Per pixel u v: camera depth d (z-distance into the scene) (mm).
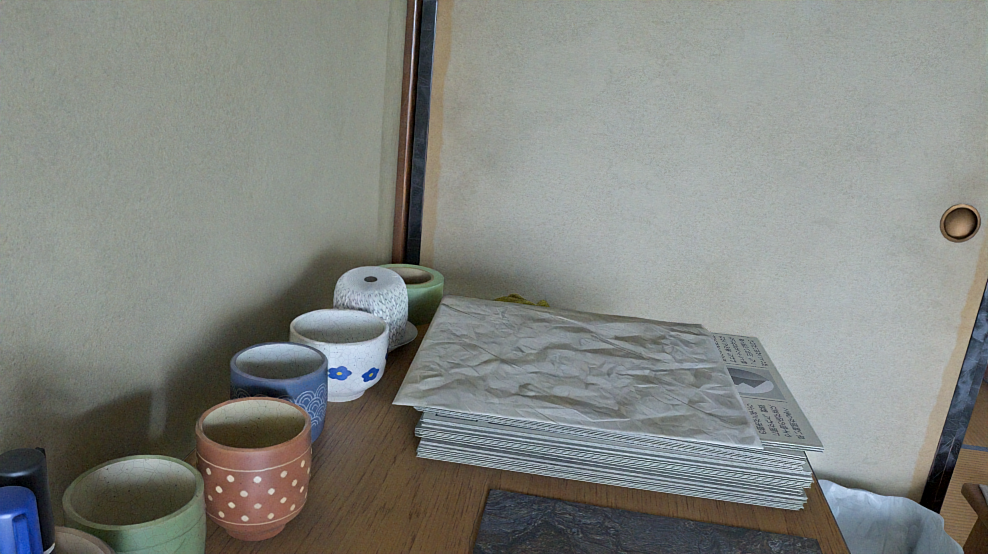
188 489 433
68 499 389
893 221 1201
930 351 1251
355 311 718
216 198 669
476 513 540
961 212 1187
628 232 1267
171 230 602
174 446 651
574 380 637
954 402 1268
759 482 578
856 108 1161
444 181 1286
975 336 1231
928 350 1251
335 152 962
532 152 1251
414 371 626
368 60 1043
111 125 508
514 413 572
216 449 453
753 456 573
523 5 1188
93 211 501
